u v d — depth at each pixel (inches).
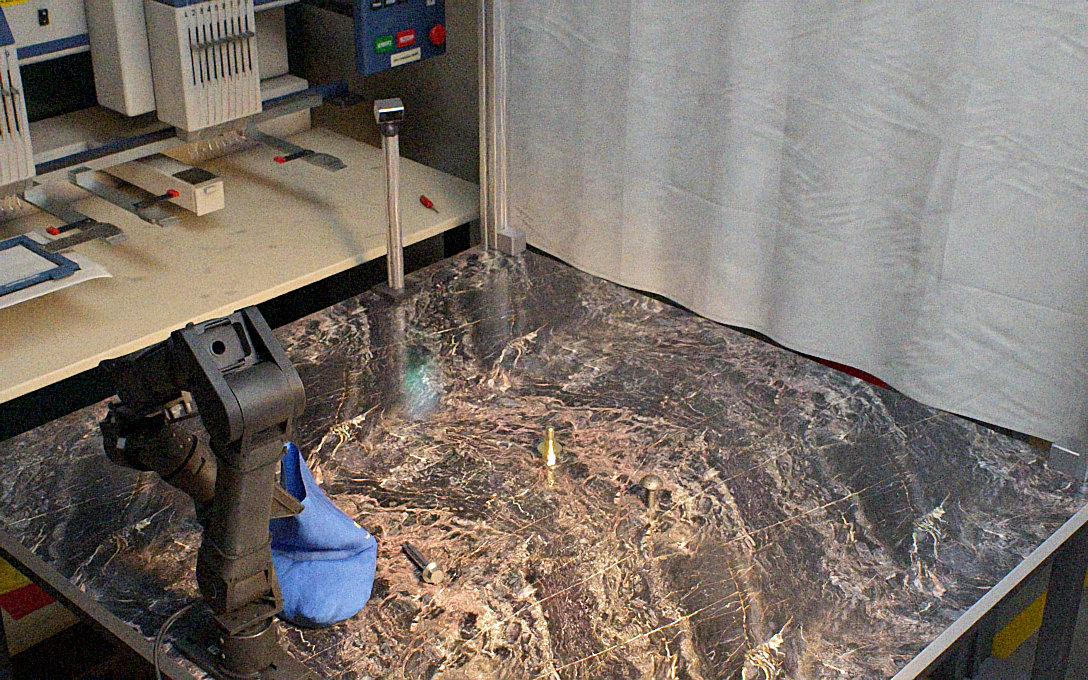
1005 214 80.34
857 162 85.90
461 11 126.03
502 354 92.84
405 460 81.91
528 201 106.39
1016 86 77.50
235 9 105.03
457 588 71.73
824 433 84.49
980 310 83.27
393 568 73.15
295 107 118.14
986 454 82.56
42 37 104.27
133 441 66.12
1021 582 75.86
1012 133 78.51
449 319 97.12
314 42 141.55
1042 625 84.76
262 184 119.61
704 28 90.49
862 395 88.34
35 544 74.98
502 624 69.31
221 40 104.63
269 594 65.50
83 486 79.64
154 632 68.83
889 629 69.06
